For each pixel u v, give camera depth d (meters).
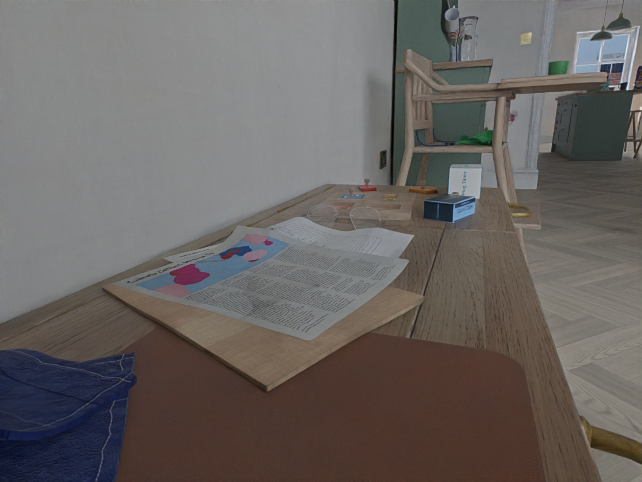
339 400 0.277
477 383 0.291
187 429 0.255
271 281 0.481
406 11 2.096
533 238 2.301
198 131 0.713
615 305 1.476
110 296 0.466
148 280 0.498
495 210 0.842
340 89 1.420
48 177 0.471
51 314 0.426
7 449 0.240
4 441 0.246
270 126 0.959
